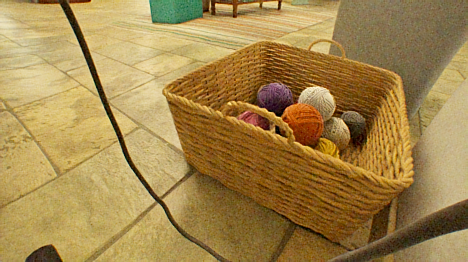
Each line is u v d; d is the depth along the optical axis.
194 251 0.323
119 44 1.243
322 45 1.305
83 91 0.743
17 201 0.374
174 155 0.497
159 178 0.440
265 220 0.373
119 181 0.426
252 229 0.359
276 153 0.283
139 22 1.795
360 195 0.244
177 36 1.344
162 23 1.719
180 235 0.344
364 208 0.248
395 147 0.295
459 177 0.200
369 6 0.588
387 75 0.484
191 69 0.904
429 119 0.658
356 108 0.567
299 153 0.257
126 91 0.745
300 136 0.385
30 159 0.461
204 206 0.393
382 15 0.572
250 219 0.375
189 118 0.354
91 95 0.718
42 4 3.162
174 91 0.394
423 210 0.235
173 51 1.105
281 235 0.350
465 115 0.237
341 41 0.705
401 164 0.242
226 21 1.775
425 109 0.713
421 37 0.523
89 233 0.332
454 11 0.466
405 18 0.533
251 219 0.375
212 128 0.332
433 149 0.276
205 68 0.445
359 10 0.614
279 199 0.346
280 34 1.444
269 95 0.452
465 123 0.230
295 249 0.329
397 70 0.600
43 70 0.909
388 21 0.566
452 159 0.223
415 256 0.212
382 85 0.500
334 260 0.122
